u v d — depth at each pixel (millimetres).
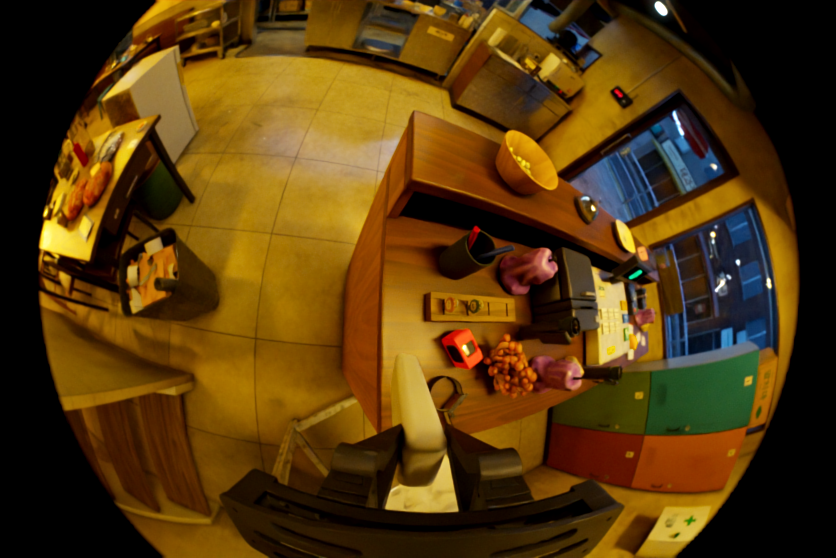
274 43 1514
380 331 374
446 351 406
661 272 1240
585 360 572
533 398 457
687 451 375
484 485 66
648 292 1256
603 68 1307
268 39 1497
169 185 751
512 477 68
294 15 1841
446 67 2045
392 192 410
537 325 440
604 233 563
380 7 2098
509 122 2232
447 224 480
